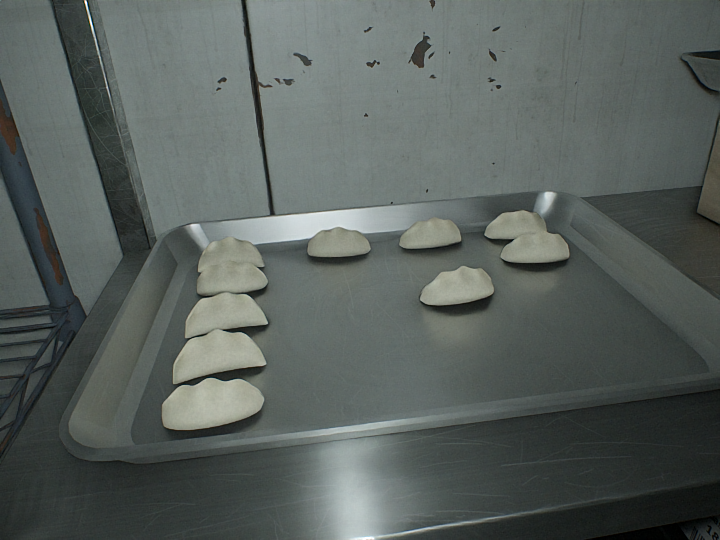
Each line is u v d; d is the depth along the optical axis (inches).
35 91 20.50
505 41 22.12
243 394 12.31
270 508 10.34
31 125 21.04
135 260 20.80
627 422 11.85
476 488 10.51
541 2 21.60
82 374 14.45
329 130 22.81
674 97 24.25
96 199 22.77
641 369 13.37
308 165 23.38
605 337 14.66
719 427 11.55
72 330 22.90
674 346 14.12
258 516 10.19
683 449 11.06
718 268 17.87
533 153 24.57
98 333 16.25
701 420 11.76
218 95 21.53
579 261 18.72
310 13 20.63
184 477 11.14
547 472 10.75
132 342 14.62
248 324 15.69
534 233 18.34
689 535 23.93
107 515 10.37
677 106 24.48
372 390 13.22
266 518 10.14
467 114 23.31
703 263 18.24
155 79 20.94
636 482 10.40
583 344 14.43
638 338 14.53
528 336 14.90
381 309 16.57
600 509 10.18
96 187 22.54
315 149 23.10
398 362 14.17
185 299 17.77
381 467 11.11
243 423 12.41
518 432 11.77
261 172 23.22
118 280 19.35
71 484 11.10
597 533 10.53
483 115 23.43
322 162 23.40
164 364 14.61
